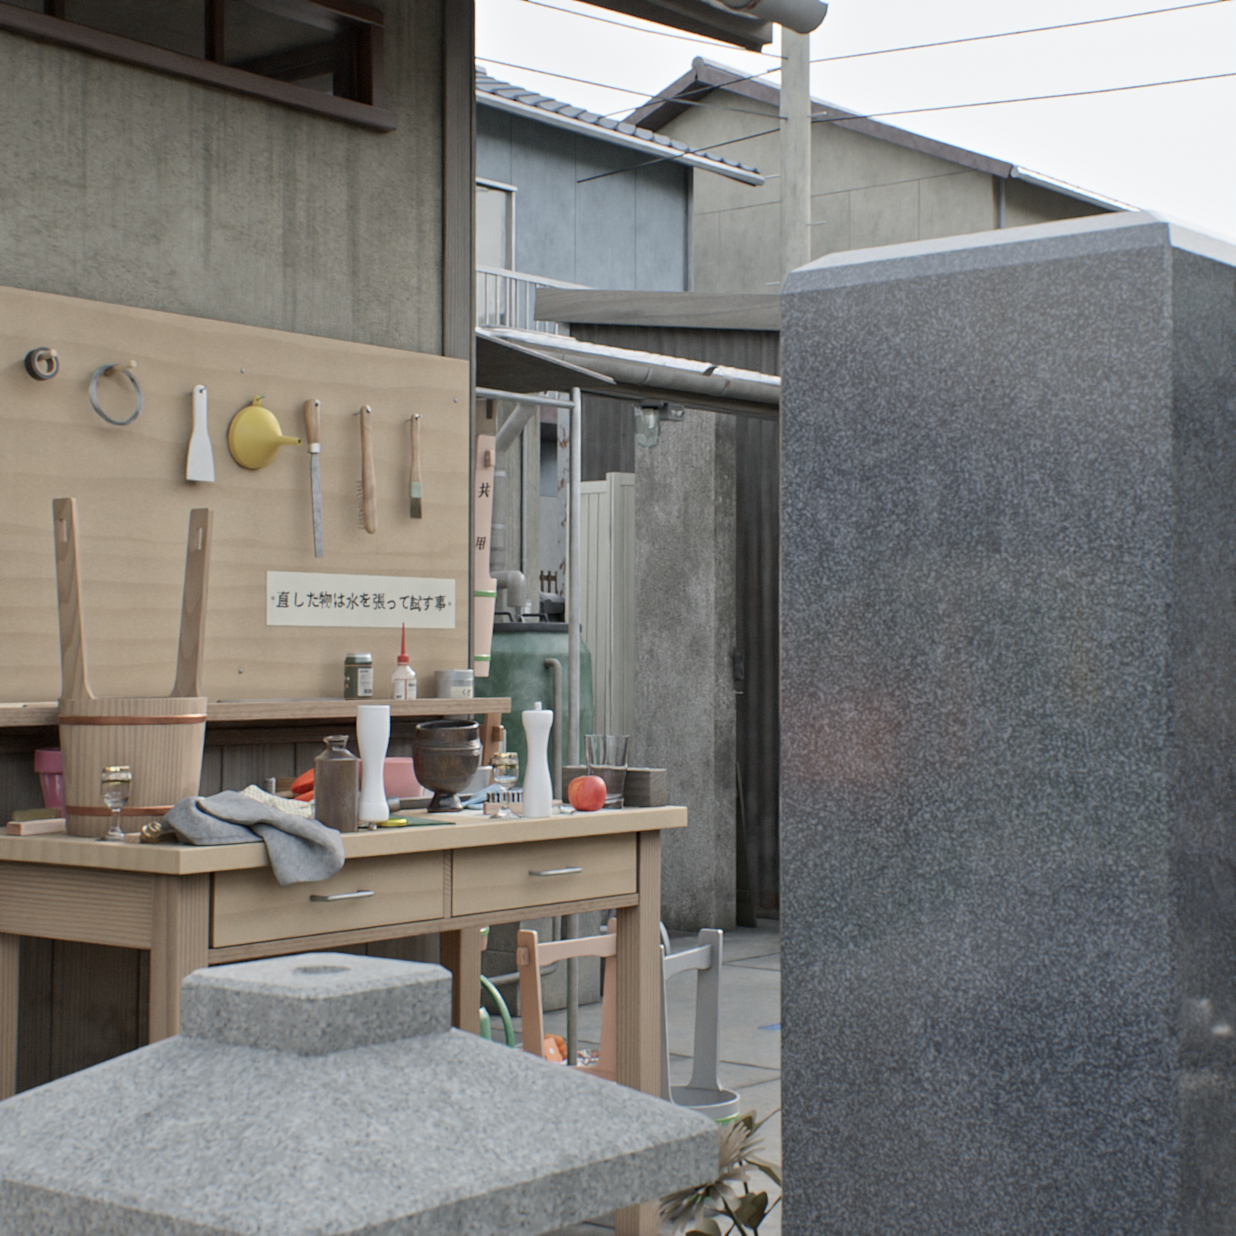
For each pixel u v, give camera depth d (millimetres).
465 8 4573
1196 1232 1228
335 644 4212
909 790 1323
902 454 1333
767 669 9224
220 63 4104
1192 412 1248
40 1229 985
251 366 4063
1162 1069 1218
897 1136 1323
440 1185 958
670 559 8886
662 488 8921
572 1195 1015
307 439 4141
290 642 4124
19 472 3669
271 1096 996
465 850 3723
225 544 4006
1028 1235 1267
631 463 9727
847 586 1355
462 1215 958
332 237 4280
